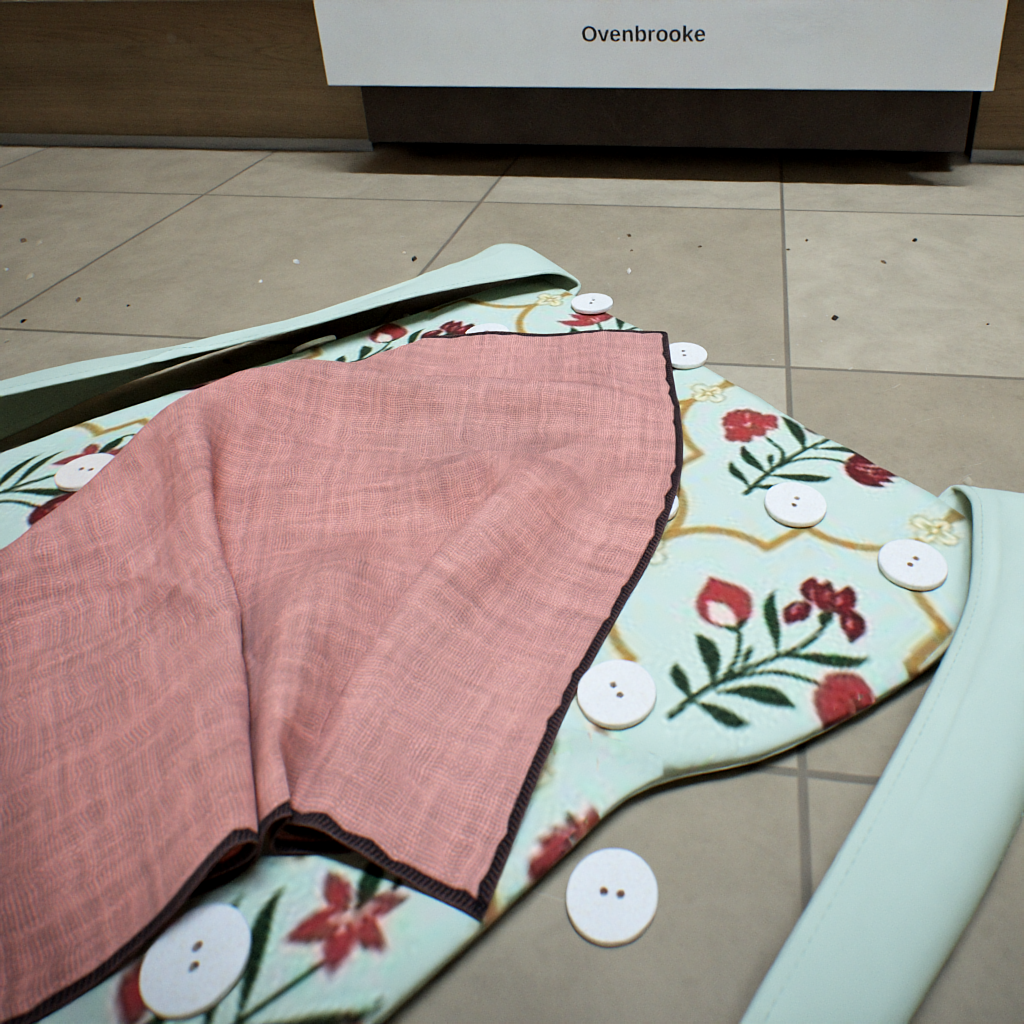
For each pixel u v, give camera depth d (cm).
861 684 29.5
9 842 24.7
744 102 78.4
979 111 79.9
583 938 23.8
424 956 22.5
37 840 24.6
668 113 79.8
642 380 45.9
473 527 32.5
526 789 25.7
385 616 31.1
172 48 87.6
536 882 25.2
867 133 78.1
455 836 24.5
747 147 80.2
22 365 52.2
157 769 25.7
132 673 29.7
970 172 79.3
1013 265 61.5
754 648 30.4
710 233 68.0
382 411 42.0
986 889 23.7
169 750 26.0
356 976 21.9
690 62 71.6
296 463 38.1
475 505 36.2
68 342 54.7
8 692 29.4
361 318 56.6
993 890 24.7
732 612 31.9
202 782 24.4
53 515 34.5
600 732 27.4
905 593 32.6
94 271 64.3
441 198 76.4
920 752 25.3
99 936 22.4
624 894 24.5
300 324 48.8
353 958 22.2
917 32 68.3
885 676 29.8
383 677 27.7
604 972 23.1
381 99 82.8
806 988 20.5
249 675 29.1
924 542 35.1
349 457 39.3
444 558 31.4
